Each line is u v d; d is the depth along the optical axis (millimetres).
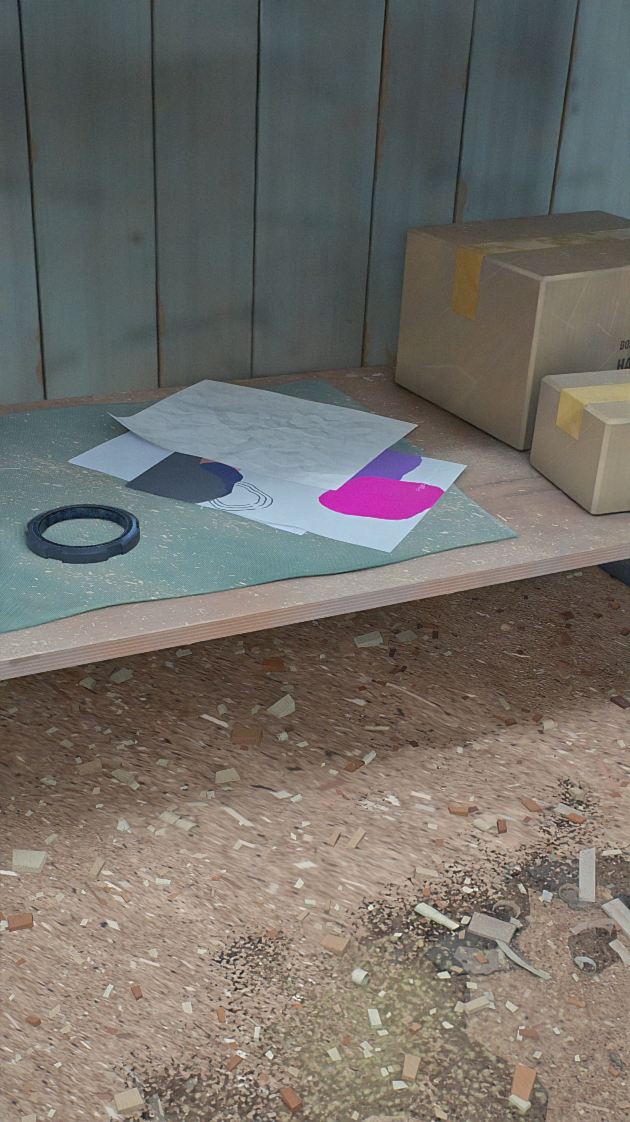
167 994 983
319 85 1403
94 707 1322
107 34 1280
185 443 1230
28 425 1259
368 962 1034
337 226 1495
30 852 1102
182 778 1222
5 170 1299
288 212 1459
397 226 1530
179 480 1147
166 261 1423
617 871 1150
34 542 1001
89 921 1043
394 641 1476
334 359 1581
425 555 1038
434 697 1371
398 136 1474
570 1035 974
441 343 1333
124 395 1356
